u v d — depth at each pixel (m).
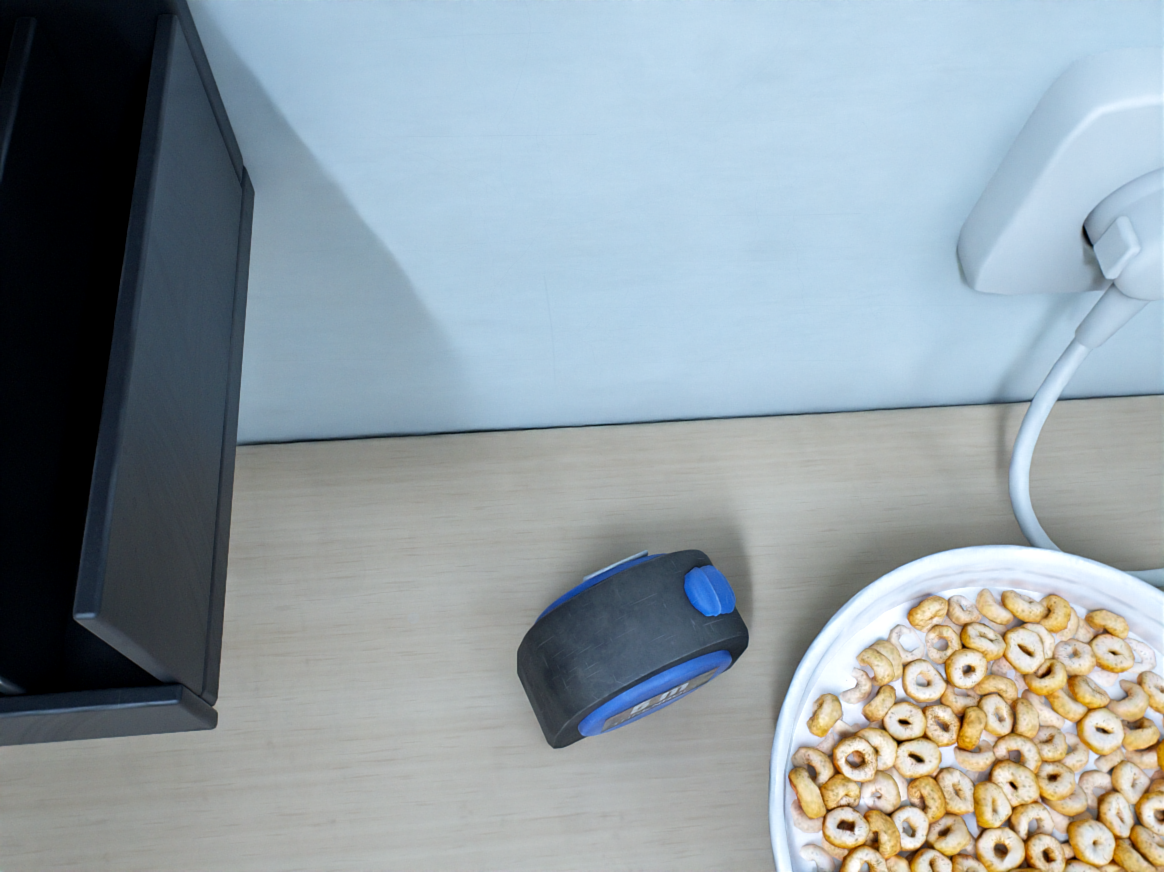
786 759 0.290
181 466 0.185
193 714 0.186
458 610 0.356
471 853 0.320
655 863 0.322
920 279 0.326
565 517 0.375
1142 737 0.297
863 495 0.385
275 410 0.366
